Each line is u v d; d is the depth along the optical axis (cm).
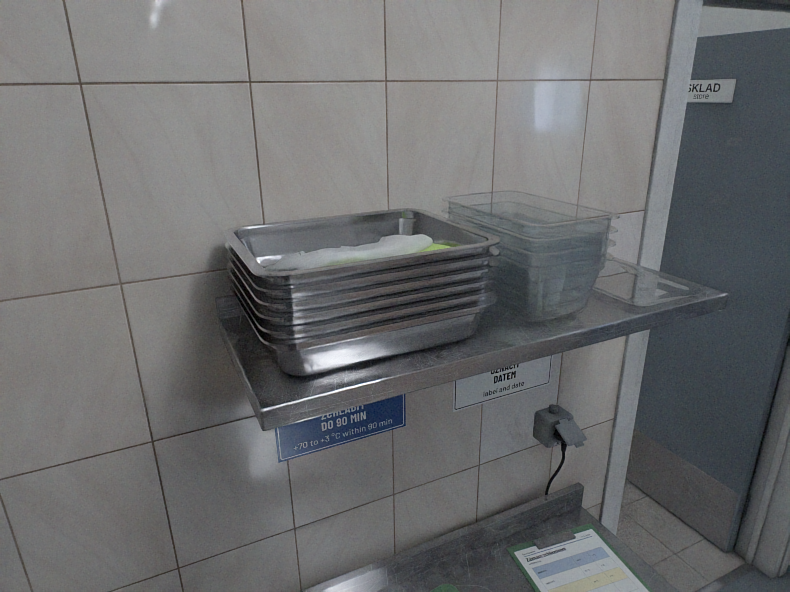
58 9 65.3
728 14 213.7
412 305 66.8
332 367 66.8
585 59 100.7
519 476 129.5
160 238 78.3
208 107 75.8
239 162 79.8
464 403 114.0
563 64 98.9
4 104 65.9
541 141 102.1
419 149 91.7
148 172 75.0
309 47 79.1
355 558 114.7
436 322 70.7
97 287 76.8
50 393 78.4
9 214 69.6
